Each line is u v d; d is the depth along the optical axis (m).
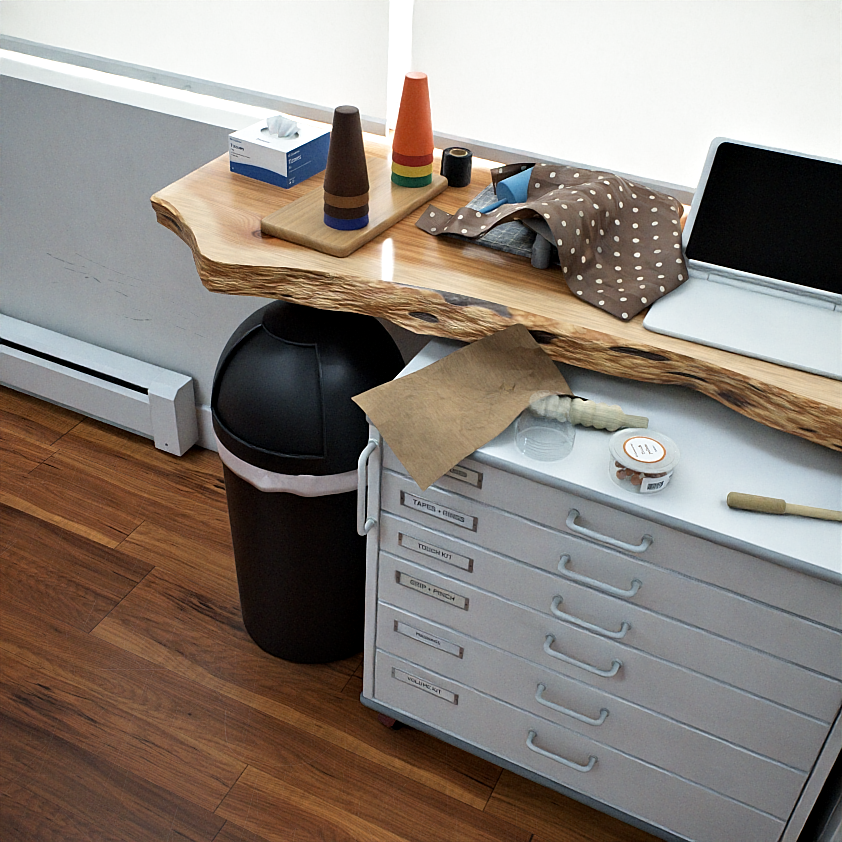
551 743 1.475
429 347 1.407
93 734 1.647
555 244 1.361
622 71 1.521
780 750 1.278
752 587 1.165
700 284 1.386
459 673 1.486
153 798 1.560
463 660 1.466
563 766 1.490
